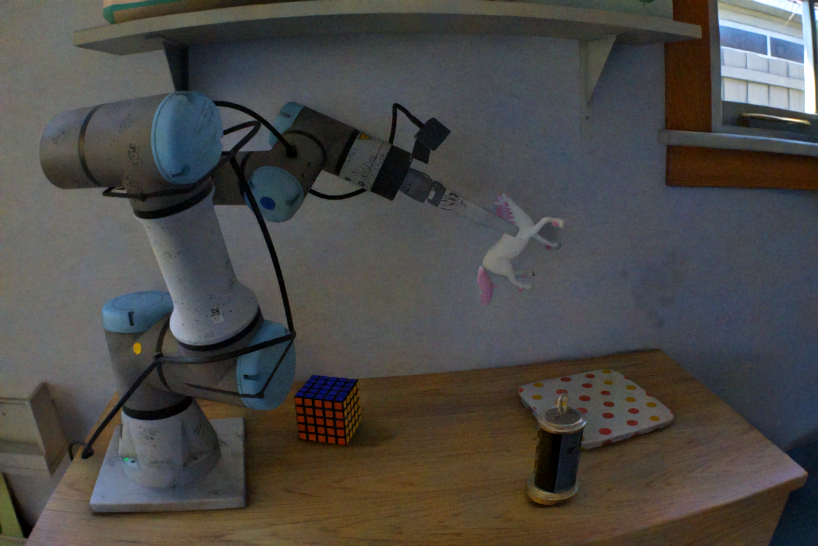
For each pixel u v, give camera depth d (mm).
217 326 506
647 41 773
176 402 600
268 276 865
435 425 768
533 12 637
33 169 763
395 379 904
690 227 939
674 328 990
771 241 974
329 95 805
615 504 578
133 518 549
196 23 589
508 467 665
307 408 714
